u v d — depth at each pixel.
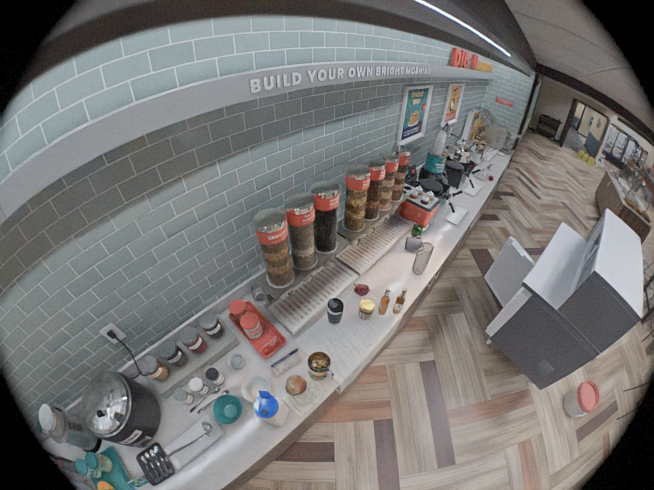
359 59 1.159
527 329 1.498
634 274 0.910
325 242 1.306
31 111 0.319
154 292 0.971
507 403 1.610
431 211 1.729
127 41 0.450
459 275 2.669
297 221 1.042
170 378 0.991
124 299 0.860
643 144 5.527
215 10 0.176
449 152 2.700
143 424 0.749
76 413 0.754
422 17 0.404
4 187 0.296
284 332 1.290
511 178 4.555
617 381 1.408
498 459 1.280
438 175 2.185
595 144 6.766
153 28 0.148
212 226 1.065
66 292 0.634
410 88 1.599
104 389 0.705
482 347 2.025
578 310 1.105
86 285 0.698
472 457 1.339
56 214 0.524
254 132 0.982
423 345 2.085
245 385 1.037
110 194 0.657
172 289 1.044
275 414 0.799
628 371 1.423
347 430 1.584
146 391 0.892
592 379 1.551
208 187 0.955
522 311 1.506
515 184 4.370
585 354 1.076
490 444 1.386
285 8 0.224
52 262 0.558
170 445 0.797
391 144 1.867
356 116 1.400
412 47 1.408
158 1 0.132
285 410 0.931
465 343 2.071
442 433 1.516
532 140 7.091
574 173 5.361
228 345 1.159
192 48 0.612
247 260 1.347
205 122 0.802
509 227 3.327
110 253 0.740
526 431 1.393
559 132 7.421
